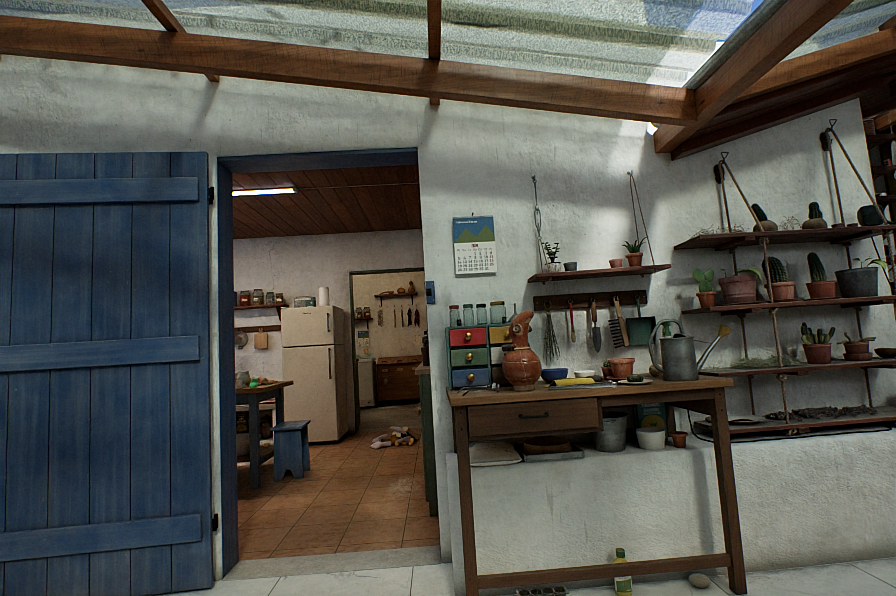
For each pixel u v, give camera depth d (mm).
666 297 2336
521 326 1862
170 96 2352
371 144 2364
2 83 2330
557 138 2404
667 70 2053
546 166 2385
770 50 1566
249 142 2342
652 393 1809
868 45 2082
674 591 1798
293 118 2363
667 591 1802
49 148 2301
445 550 2169
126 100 2341
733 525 1767
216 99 2359
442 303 2290
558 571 1737
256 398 3658
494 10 1759
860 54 2076
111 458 2035
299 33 2019
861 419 2048
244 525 2808
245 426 5547
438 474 2207
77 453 2019
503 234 2339
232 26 2012
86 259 2112
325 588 1997
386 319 8844
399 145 2374
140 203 2171
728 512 1771
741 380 2303
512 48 1972
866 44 2082
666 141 2288
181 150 2325
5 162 2108
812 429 2162
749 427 2038
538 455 1925
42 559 1954
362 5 1813
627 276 2340
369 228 5902
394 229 6030
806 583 1783
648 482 1923
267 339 5826
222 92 2364
